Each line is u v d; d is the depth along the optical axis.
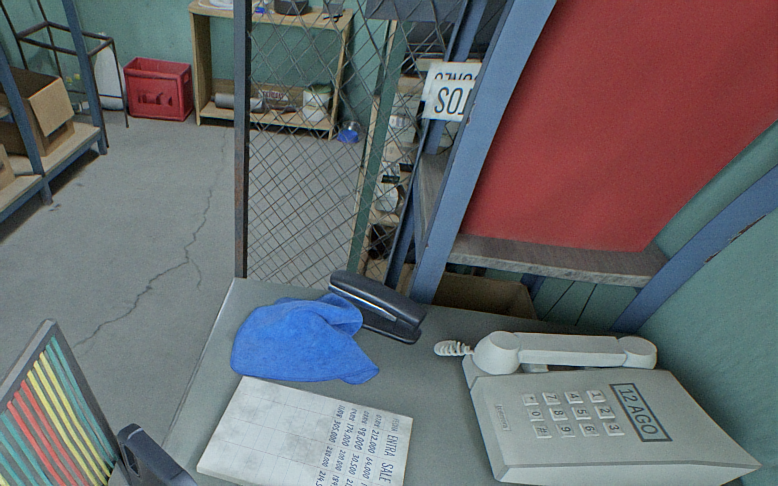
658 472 0.463
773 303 0.552
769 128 0.645
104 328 1.819
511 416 0.519
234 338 0.638
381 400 0.573
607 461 0.464
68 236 2.252
